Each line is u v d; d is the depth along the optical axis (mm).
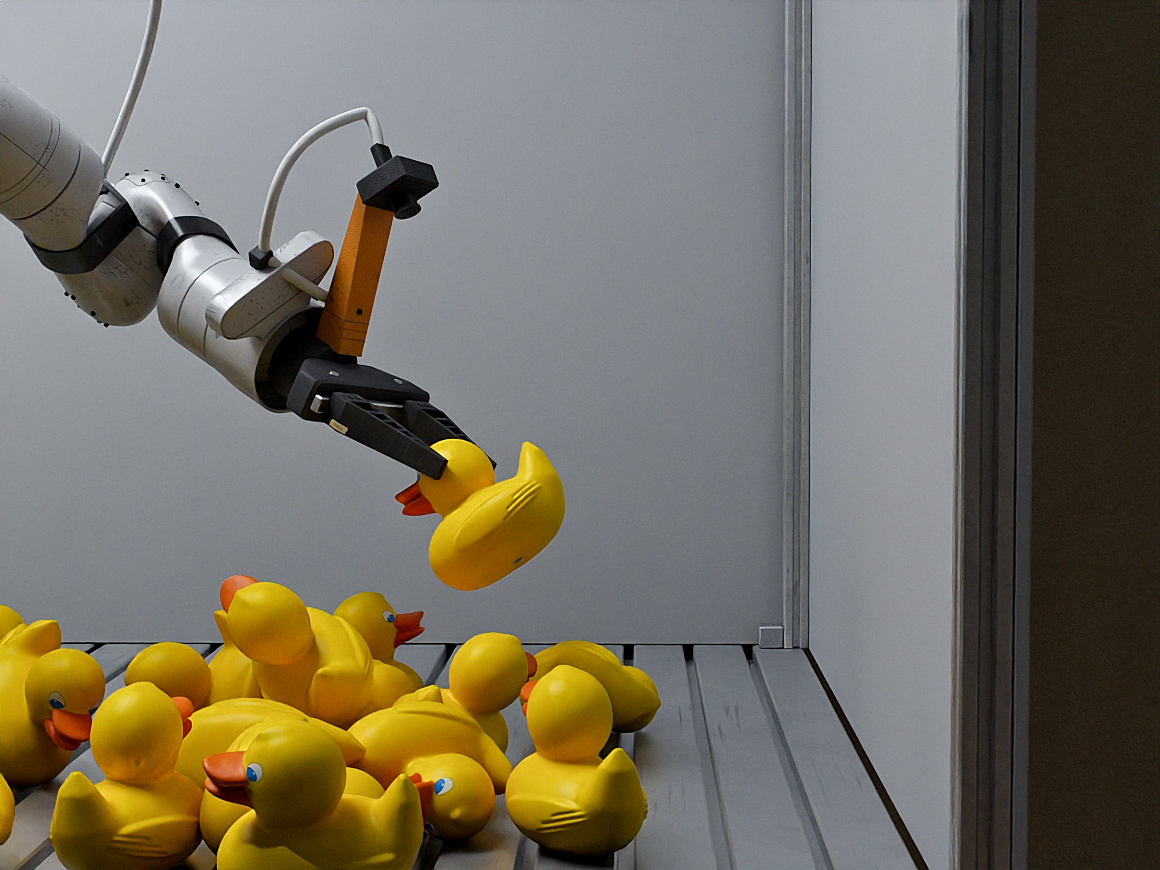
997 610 701
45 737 1069
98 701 1063
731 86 1514
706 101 1516
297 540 1548
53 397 1547
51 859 928
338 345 1160
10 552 1556
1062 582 1581
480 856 931
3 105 1143
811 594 1499
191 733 989
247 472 1546
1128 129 1555
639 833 972
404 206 1143
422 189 1156
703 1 1511
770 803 1032
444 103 1522
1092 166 1558
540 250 1527
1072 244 1563
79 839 860
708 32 1512
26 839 965
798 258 1506
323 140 1527
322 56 1523
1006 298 693
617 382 1532
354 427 1109
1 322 1545
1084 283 1565
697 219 1522
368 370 1182
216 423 1544
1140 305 1564
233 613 1024
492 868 911
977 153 690
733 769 1111
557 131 1521
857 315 1190
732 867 927
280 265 1140
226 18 1523
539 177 1524
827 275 1373
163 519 1551
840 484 1289
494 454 1539
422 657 1489
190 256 1213
